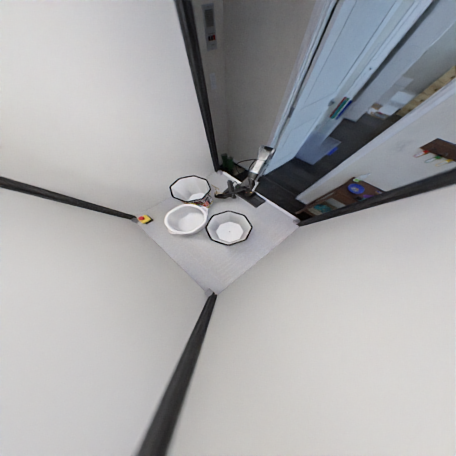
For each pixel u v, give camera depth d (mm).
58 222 437
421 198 307
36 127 363
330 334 178
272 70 922
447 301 134
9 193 401
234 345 284
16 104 318
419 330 129
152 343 316
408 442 88
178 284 618
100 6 284
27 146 381
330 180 1344
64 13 269
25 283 251
